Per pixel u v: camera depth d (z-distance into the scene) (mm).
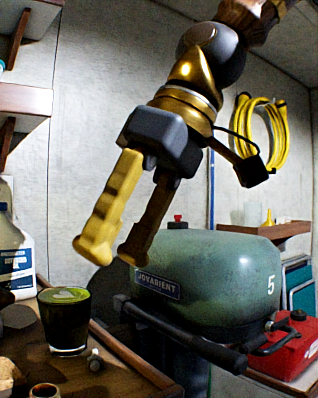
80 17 849
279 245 1577
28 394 282
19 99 558
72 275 855
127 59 964
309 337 1061
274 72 1562
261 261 561
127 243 296
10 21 643
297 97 1735
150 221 297
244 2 241
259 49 1382
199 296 554
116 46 936
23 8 595
